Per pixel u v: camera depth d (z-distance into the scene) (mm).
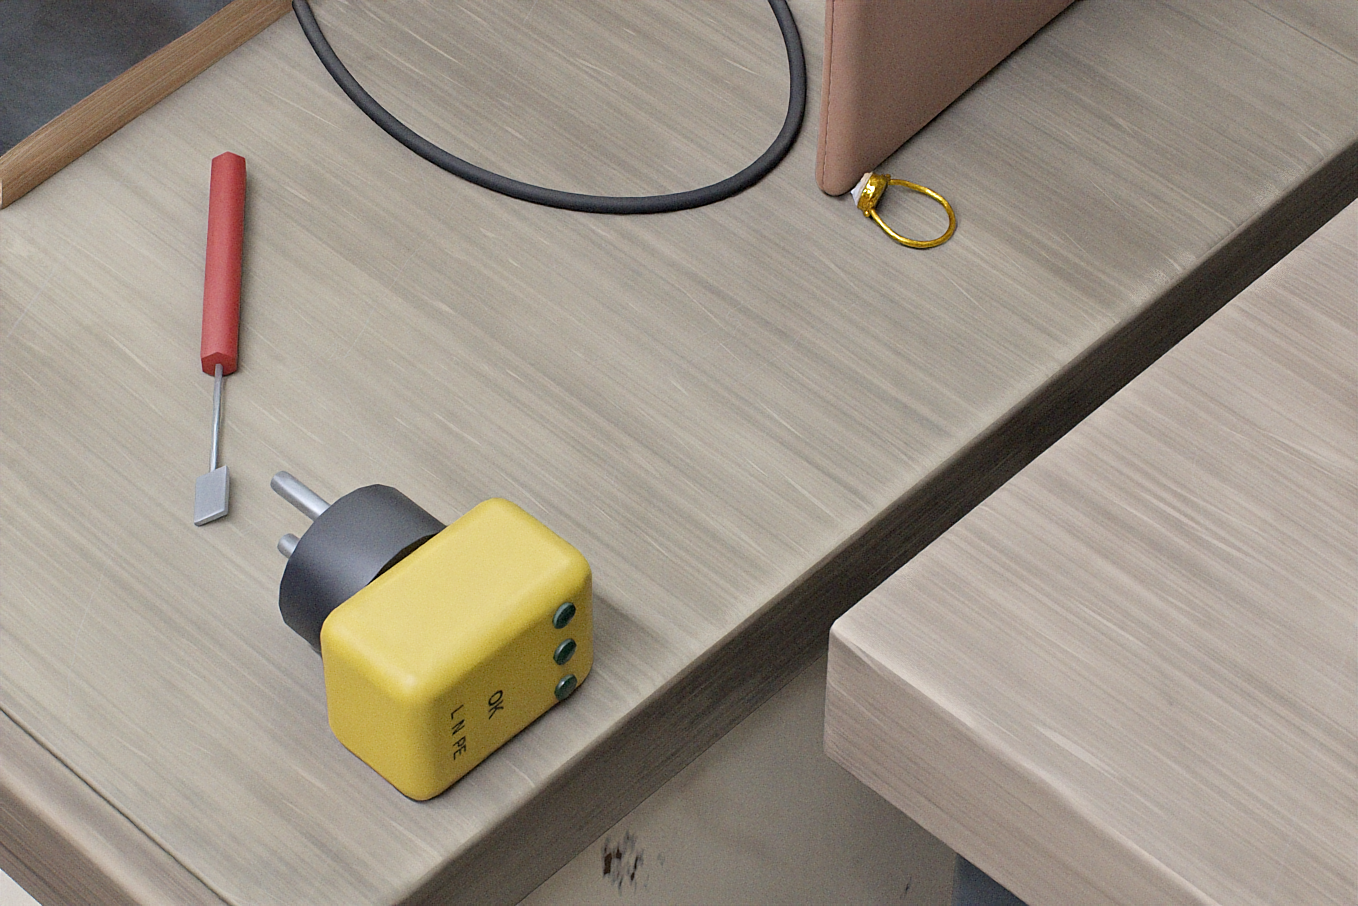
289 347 803
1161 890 647
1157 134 855
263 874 702
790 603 760
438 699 691
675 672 739
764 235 830
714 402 792
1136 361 829
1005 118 859
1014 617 683
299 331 807
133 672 737
